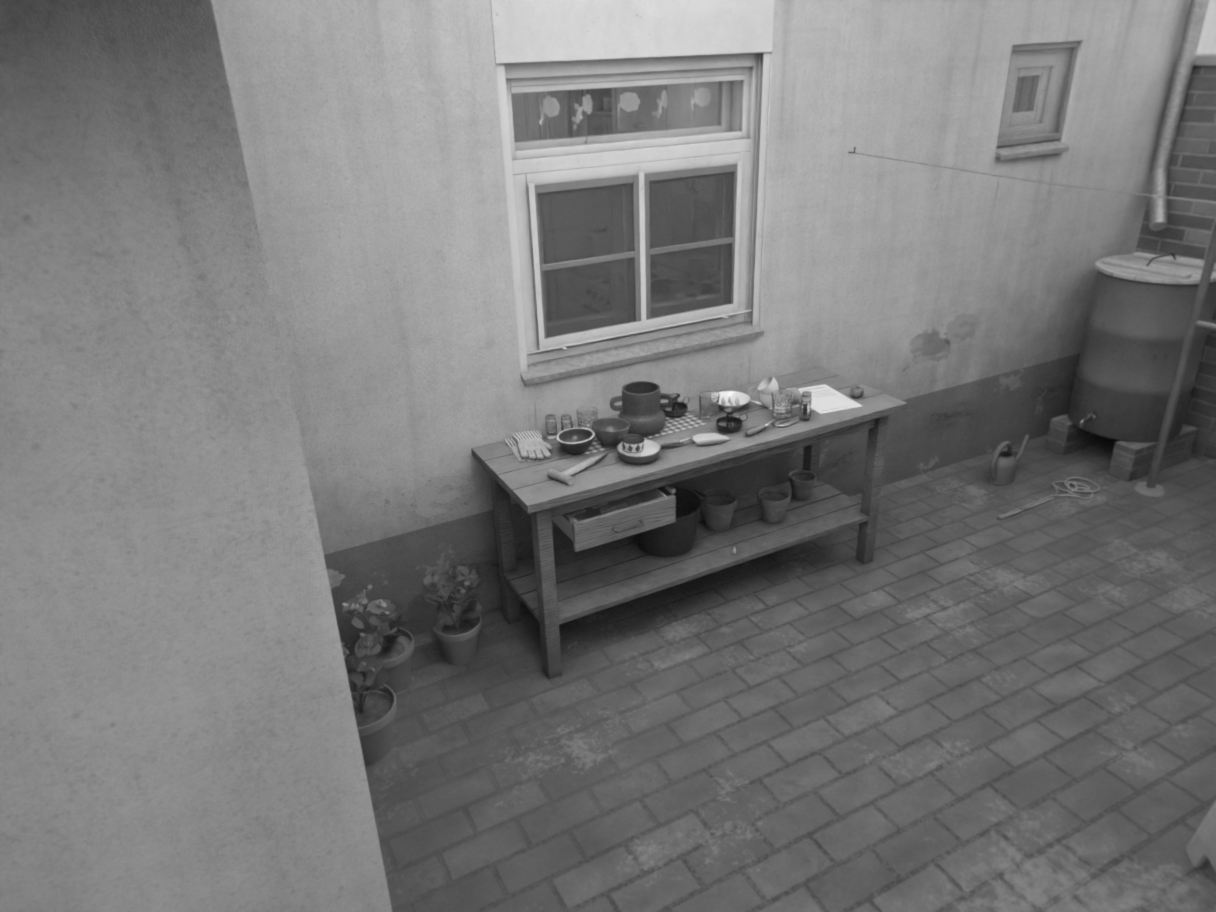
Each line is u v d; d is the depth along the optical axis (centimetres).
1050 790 291.2
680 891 260.3
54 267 85.6
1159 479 487.4
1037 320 501.0
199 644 106.4
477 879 266.2
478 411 353.2
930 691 335.9
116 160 84.9
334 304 311.1
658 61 341.4
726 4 340.8
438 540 366.0
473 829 283.1
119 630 101.2
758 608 387.7
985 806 285.8
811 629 372.9
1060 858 267.5
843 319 429.9
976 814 283.0
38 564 94.6
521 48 309.9
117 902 113.8
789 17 356.1
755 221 388.4
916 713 325.3
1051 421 519.0
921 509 464.4
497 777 302.7
